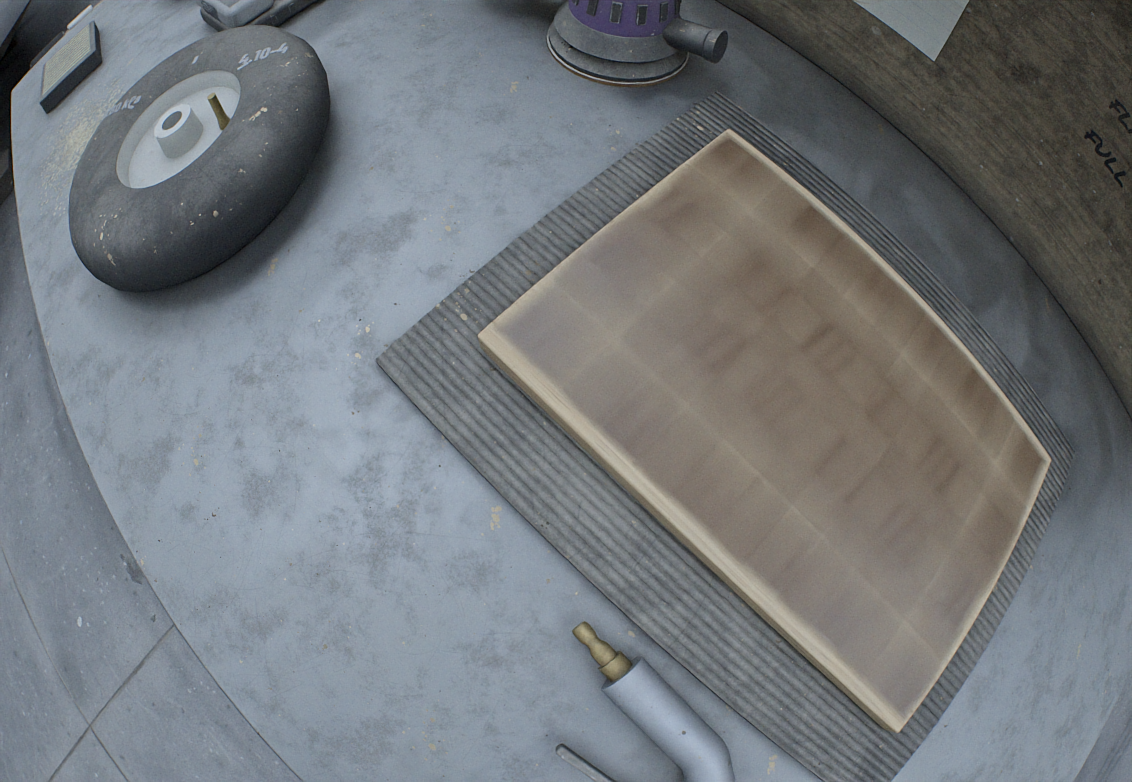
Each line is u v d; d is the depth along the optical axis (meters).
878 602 0.311
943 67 0.372
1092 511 0.362
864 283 0.376
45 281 0.384
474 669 0.321
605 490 0.348
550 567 0.342
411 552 0.340
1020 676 0.318
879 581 0.315
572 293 0.362
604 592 0.329
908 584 0.316
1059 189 0.348
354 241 0.401
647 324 0.359
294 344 0.376
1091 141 0.282
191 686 1.055
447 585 0.335
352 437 0.359
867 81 0.454
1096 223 0.328
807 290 0.372
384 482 0.352
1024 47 0.282
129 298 0.381
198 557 0.328
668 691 0.300
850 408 0.348
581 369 0.347
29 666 0.970
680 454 0.335
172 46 0.484
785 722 0.305
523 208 0.414
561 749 0.290
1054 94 0.288
